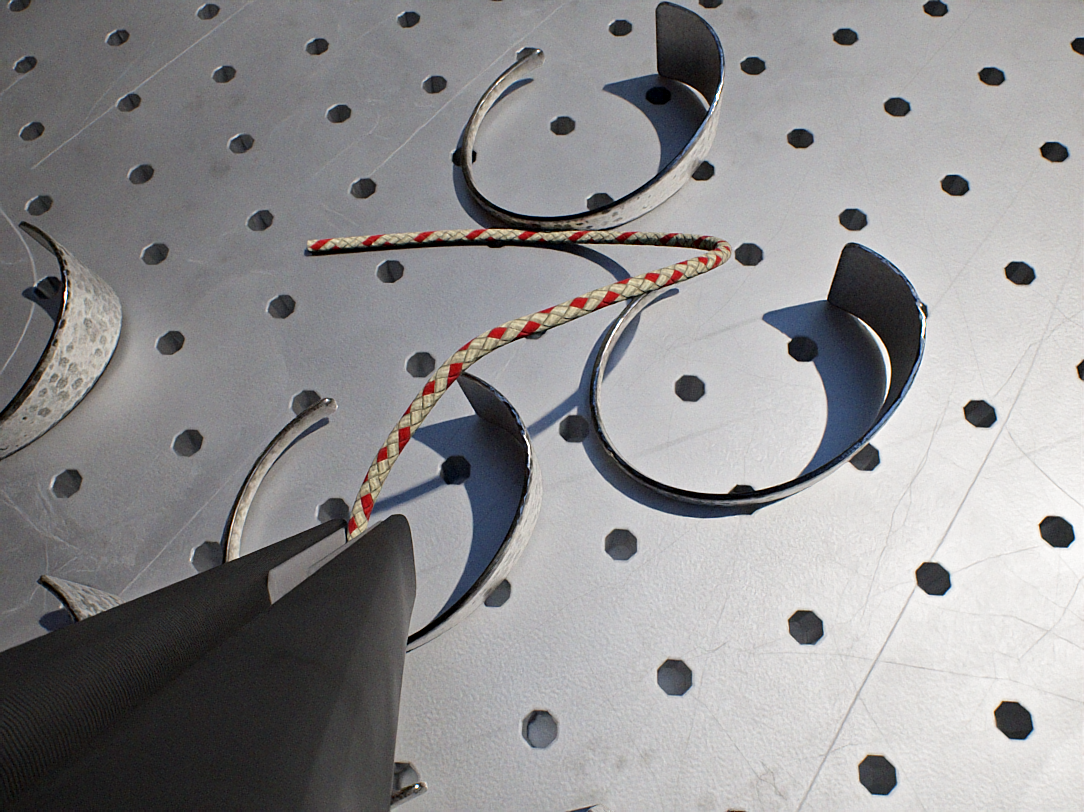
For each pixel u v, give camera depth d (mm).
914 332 144
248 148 201
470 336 169
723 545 147
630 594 145
